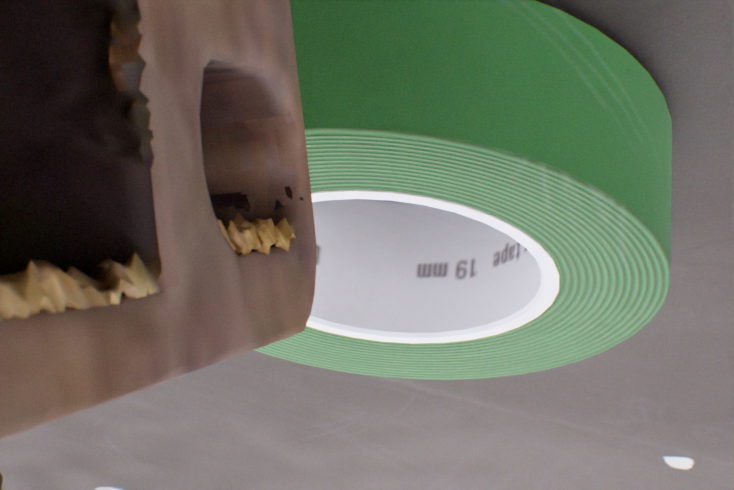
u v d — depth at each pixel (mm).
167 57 80
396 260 189
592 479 286
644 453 271
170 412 277
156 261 77
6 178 79
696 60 162
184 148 81
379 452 285
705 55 161
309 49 148
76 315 65
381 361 192
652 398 248
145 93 78
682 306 216
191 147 83
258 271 94
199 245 82
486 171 147
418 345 187
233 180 109
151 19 78
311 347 190
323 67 146
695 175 183
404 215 192
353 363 194
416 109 143
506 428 267
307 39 149
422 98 144
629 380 242
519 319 177
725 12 154
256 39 99
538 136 146
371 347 189
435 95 144
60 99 78
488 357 188
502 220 156
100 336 67
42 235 78
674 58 162
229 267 87
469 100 145
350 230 190
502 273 181
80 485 323
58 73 78
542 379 245
